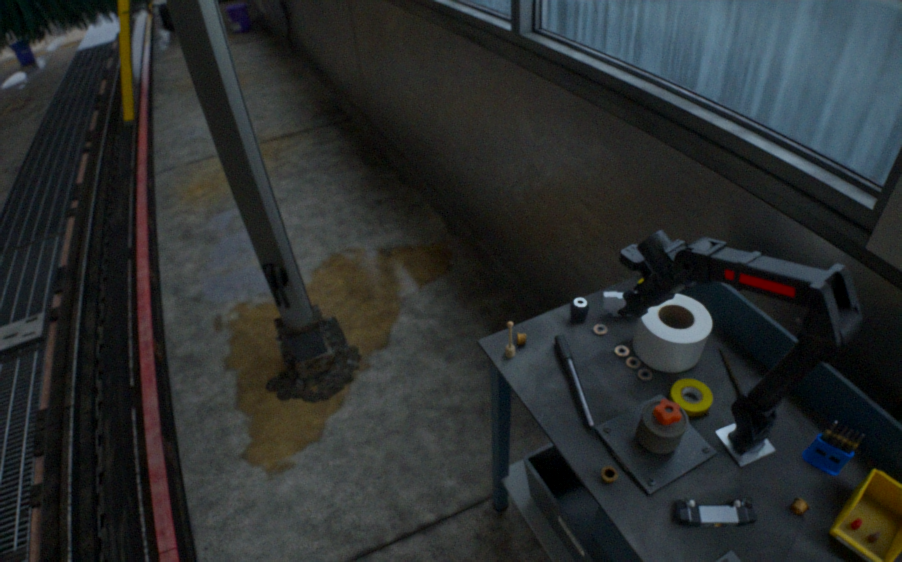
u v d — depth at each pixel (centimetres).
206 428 212.3
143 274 273.7
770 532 84.9
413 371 231.4
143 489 187.5
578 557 136.2
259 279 284.9
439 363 234.1
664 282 96.7
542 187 208.0
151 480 180.0
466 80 233.7
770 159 110.9
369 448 203.0
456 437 205.0
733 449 97.4
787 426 101.0
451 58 239.1
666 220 149.9
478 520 178.6
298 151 399.5
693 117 127.0
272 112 464.0
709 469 95.6
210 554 171.1
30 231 341.3
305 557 170.4
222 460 200.5
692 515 86.8
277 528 178.6
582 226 192.0
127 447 202.1
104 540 174.2
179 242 316.8
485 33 201.8
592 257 193.2
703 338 107.7
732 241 129.6
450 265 285.2
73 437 199.7
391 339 246.6
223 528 178.6
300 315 208.2
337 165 377.9
